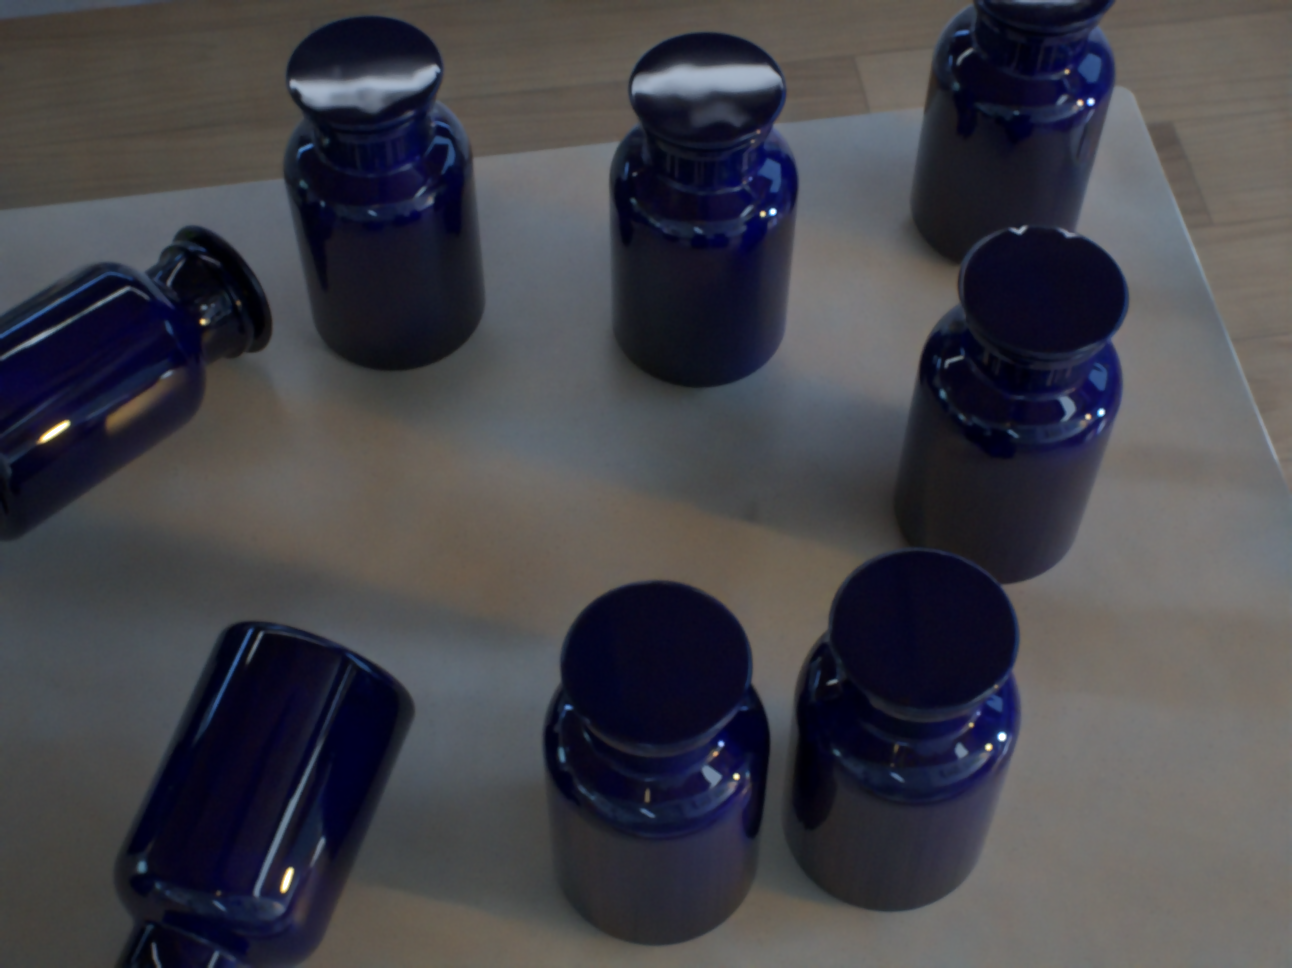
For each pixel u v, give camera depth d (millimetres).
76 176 2340
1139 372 1242
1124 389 1234
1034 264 1027
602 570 1163
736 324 1182
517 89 2417
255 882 951
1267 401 2166
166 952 952
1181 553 1170
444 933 1042
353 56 1107
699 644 905
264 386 1234
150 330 1134
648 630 909
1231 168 2350
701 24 2479
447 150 1141
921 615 914
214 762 970
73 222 1306
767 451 1209
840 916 1048
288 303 1270
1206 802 1083
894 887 1015
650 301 1174
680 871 959
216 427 1217
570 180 1327
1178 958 1036
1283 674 1126
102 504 1187
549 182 1326
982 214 1236
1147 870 1062
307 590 1155
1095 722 1110
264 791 964
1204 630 1142
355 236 1134
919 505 1129
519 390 1233
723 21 2481
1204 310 1268
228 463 1203
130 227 1304
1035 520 1097
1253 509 1187
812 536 1176
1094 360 1055
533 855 1066
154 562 1165
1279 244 2287
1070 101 1169
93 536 1175
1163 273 1285
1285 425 2149
